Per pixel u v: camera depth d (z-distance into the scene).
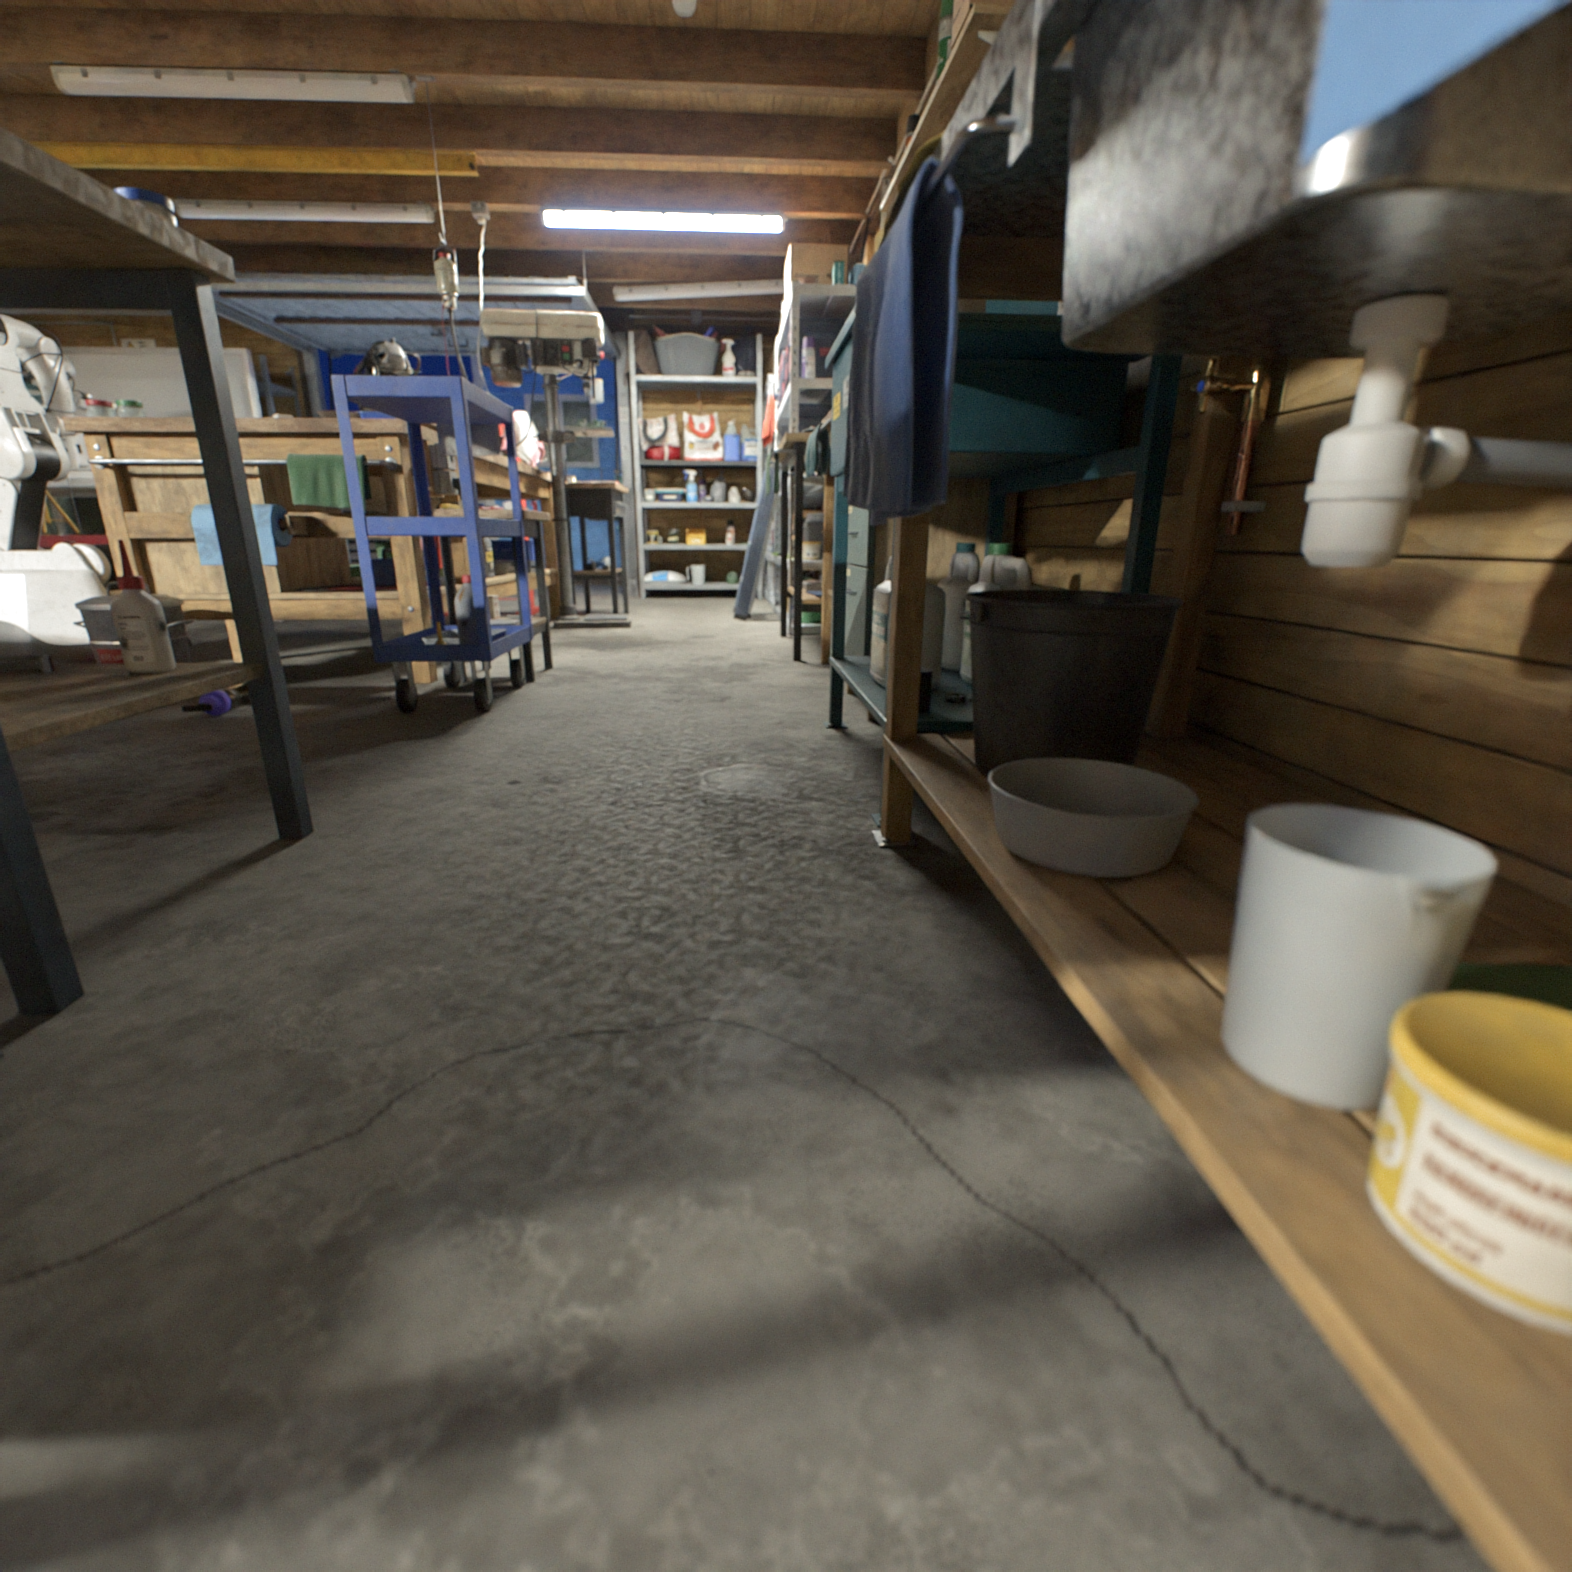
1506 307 0.570
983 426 1.369
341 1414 0.449
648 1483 0.417
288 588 2.670
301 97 2.870
